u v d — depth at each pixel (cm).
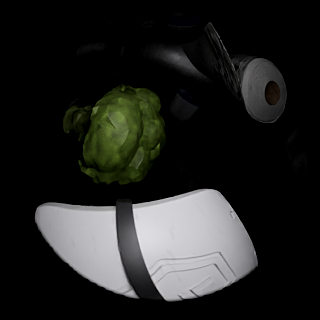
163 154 9.5
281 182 165.6
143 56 19.0
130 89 6.6
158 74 26.1
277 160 151.9
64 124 7.2
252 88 5.4
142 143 7.4
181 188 7.3
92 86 18.1
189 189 5.7
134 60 20.3
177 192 7.7
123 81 28.8
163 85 30.4
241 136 141.0
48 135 14.2
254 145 147.2
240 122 116.0
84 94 17.3
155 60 20.7
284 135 11.5
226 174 167.0
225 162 183.8
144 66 23.1
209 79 23.8
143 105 6.5
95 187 43.9
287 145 10.0
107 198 119.2
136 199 139.4
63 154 28.7
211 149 189.1
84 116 8.2
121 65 21.6
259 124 99.1
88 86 16.7
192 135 174.2
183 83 28.2
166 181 8.9
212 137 166.6
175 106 30.0
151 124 7.4
